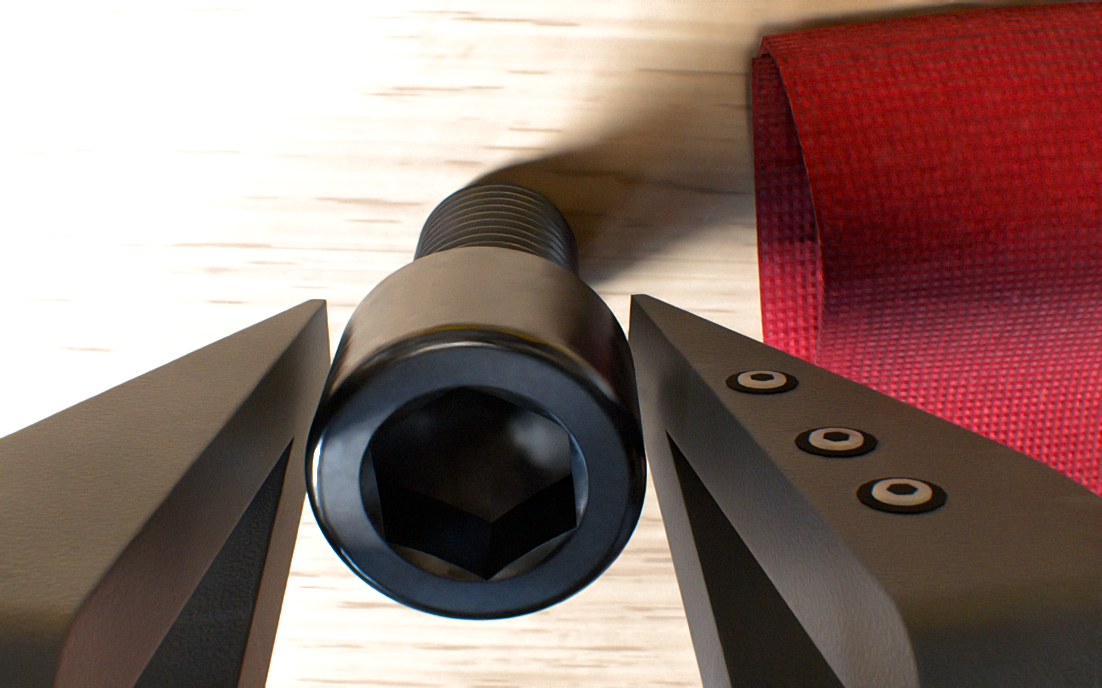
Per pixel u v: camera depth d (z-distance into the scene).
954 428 0.101
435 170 0.171
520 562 0.123
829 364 0.165
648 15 0.163
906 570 0.078
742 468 0.105
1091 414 0.176
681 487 0.127
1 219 0.174
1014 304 0.157
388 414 0.117
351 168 0.171
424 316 0.118
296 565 0.195
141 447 0.098
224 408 0.108
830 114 0.149
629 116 0.168
